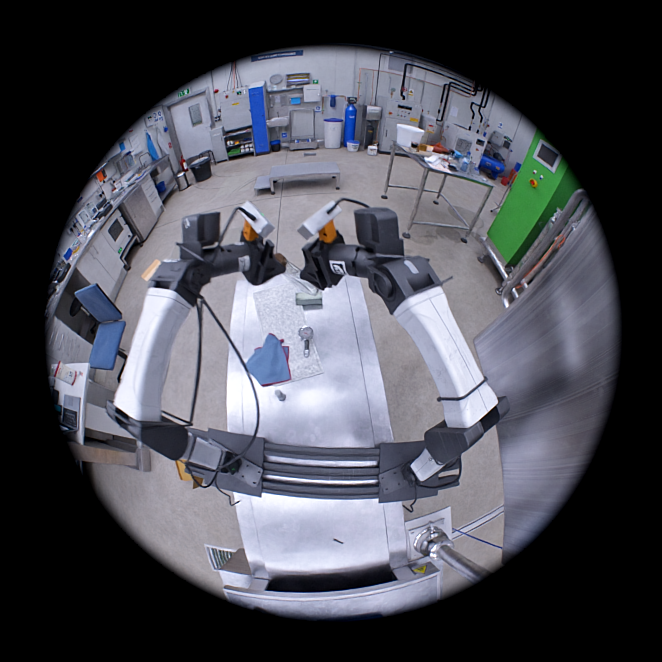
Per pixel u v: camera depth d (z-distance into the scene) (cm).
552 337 22.2
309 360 76.6
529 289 26.4
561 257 18.3
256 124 301.6
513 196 147.3
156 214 264.3
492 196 350.5
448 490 121.8
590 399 13.8
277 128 341.3
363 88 273.3
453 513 111.8
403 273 27.5
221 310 185.3
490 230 200.8
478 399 22.7
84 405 69.4
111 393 131.7
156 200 248.0
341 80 252.7
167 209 281.9
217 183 312.6
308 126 363.5
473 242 248.6
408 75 225.6
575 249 15.2
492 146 365.9
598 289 12.5
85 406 71.6
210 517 105.6
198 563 79.8
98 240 139.2
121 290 197.2
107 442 105.1
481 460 130.7
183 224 26.9
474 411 22.1
